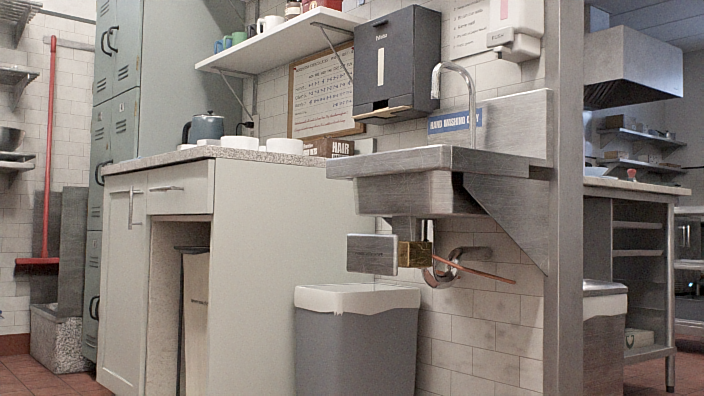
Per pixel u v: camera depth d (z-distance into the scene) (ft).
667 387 9.069
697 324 11.934
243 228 5.620
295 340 5.926
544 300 4.916
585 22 19.722
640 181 23.983
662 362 11.237
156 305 6.581
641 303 9.480
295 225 5.963
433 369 5.826
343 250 6.308
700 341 13.626
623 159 21.539
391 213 4.688
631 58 17.649
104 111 9.128
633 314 9.569
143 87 8.153
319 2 6.635
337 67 7.157
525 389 5.022
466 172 4.346
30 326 10.840
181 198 5.857
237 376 5.542
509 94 5.292
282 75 8.217
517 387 5.083
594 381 5.432
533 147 4.950
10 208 10.701
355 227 6.412
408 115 5.985
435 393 5.791
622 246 9.760
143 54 8.165
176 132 8.413
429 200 4.391
